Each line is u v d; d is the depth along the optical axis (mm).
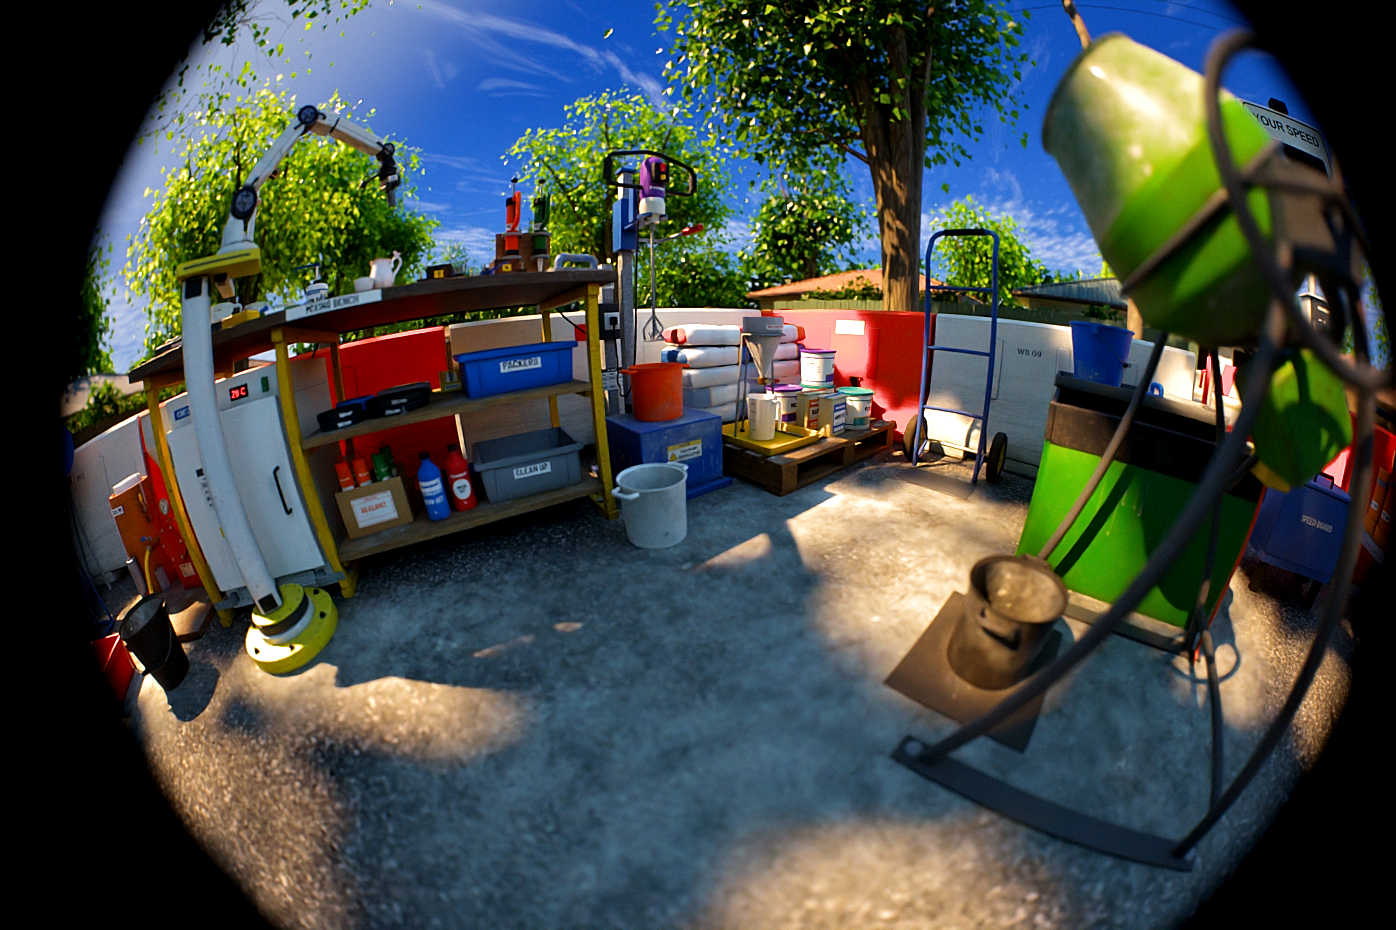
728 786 453
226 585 395
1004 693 538
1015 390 1631
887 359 2198
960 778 392
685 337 1854
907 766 447
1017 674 529
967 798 354
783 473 1489
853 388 2050
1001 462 1580
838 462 1803
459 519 1012
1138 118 158
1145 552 592
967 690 573
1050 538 749
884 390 2230
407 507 950
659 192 1296
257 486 511
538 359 1136
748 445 1649
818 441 1758
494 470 1103
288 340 553
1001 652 528
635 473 1280
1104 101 190
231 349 451
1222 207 108
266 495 536
